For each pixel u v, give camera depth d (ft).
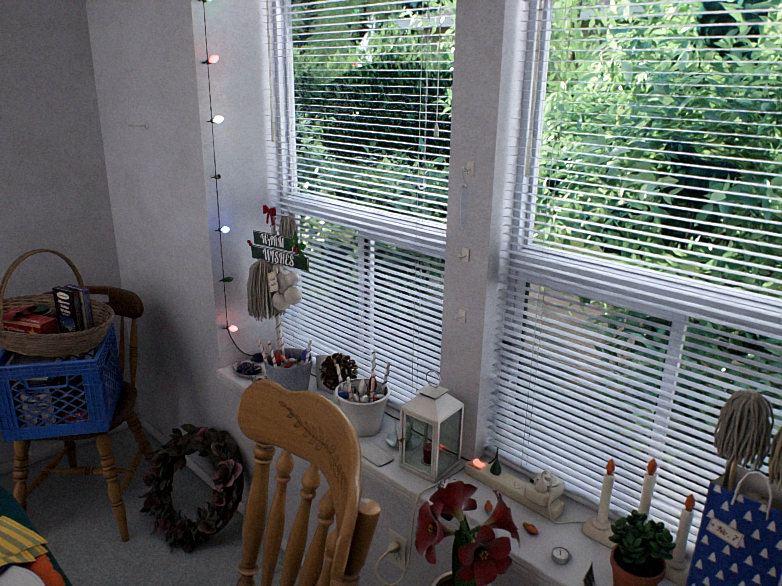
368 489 5.841
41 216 8.149
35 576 3.527
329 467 3.905
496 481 5.274
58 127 8.033
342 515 3.400
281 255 6.776
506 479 5.285
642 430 4.595
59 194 8.245
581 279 4.853
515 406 5.654
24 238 8.064
